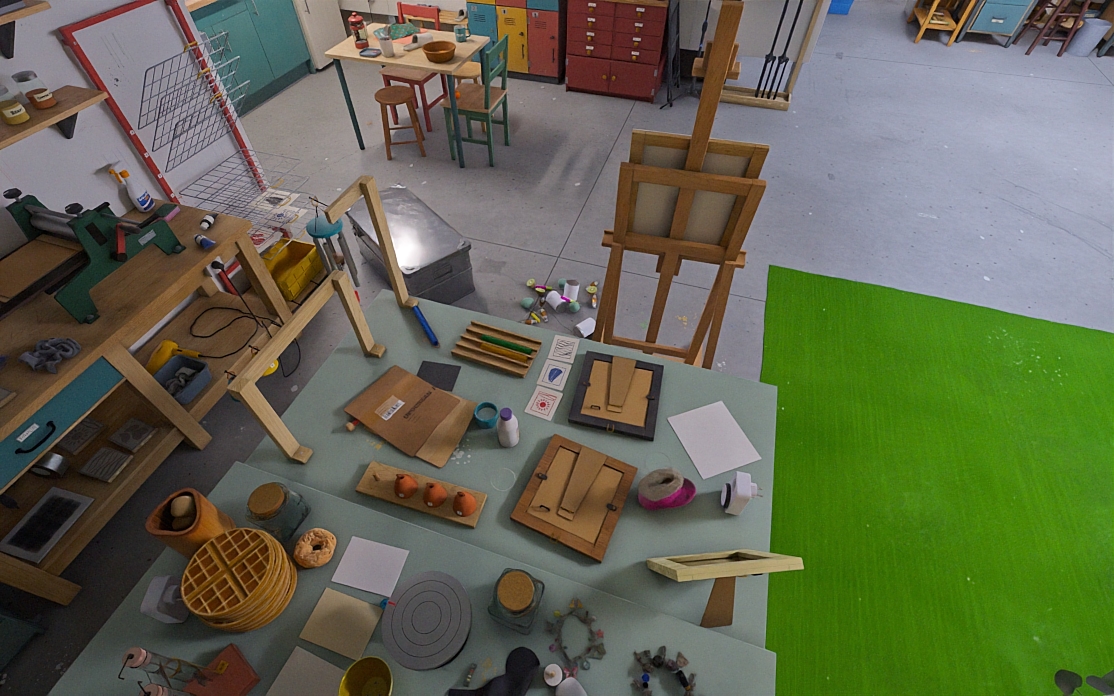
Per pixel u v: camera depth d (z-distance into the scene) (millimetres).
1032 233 3400
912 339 2786
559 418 1509
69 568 2025
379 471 1383
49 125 1810
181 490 1134
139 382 1996
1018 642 1836
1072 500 2183
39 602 1944
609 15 4278
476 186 3807
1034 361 2681
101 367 1845
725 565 988
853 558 2030
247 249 2338
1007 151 4099
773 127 4383
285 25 4685
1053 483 2234
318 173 3937
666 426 1489
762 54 4515
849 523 2123
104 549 2073
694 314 2925
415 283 2725
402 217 2968
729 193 1573
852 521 2128
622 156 4080
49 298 1950
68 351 1752
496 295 3037
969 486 2227
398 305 1815
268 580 1053
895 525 2116
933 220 3500
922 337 2795
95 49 2056
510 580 1055
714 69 1301
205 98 2544
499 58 4939
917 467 2287
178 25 2338
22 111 1772
